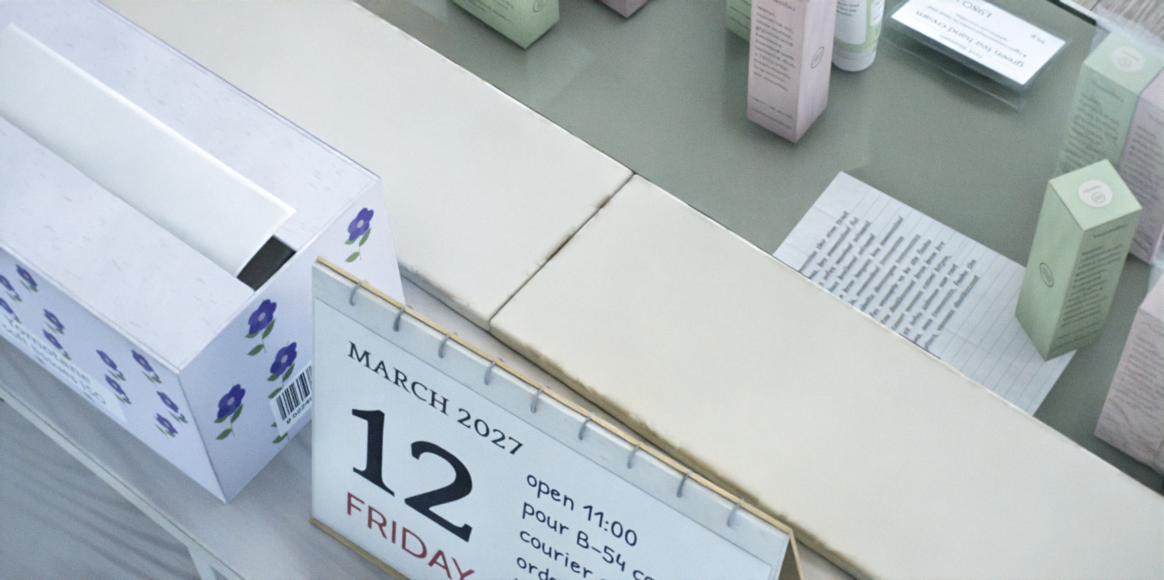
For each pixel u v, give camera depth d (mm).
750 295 884
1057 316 1100
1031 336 1144
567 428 698
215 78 842
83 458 869
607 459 695
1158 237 1150
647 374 863
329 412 783
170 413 802
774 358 866
